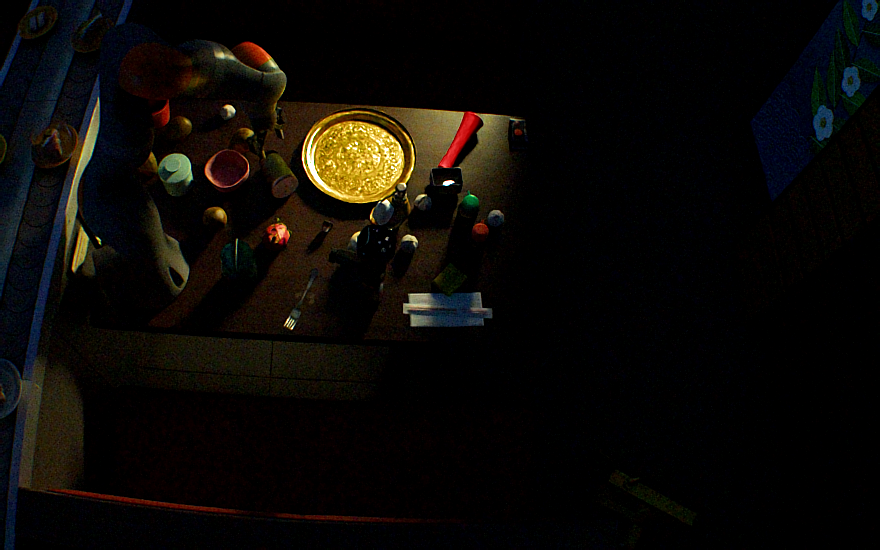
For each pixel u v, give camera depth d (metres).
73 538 1.302
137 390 2.069
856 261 2.293
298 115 2.235
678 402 2.760
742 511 2.581
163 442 2.006
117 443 1.983
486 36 2.668
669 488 2.067
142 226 1.577
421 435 2.126
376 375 2.663
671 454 2.660
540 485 2.553
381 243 1.701
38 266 1.578
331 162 2.171
